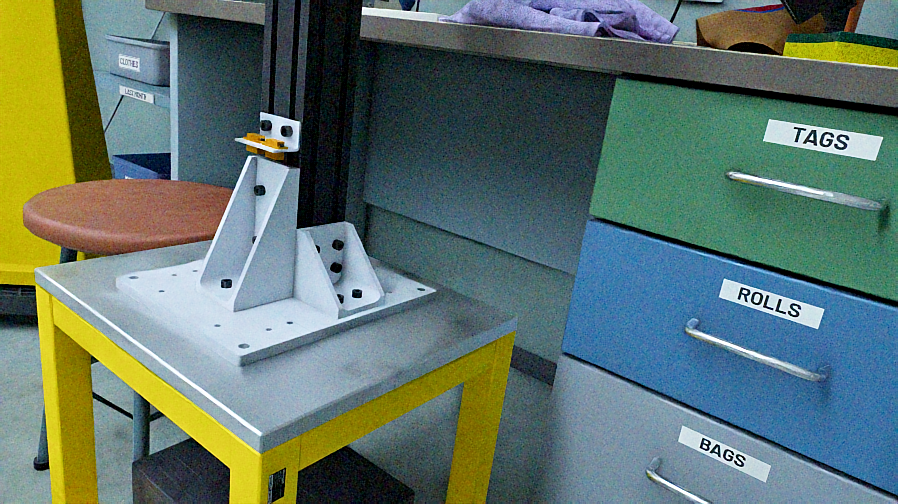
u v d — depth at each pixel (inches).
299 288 23.04
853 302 21.64
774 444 24.35
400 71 62.31
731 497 25.43
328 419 17.73
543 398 56.40
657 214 25.48
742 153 23.10
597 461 29.14
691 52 23.14
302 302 23.01
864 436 22.08
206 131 52.05
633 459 27.95
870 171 20.73
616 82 25.68
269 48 21.85
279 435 16.33
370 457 45.02
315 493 26.57
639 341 26.86
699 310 25.03
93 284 23.00
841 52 21.64
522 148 54.90
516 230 56.67
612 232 26.84
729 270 24.06
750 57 21.93
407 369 20.17
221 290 22.49
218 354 19.36
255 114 55.20
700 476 26.12
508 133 55.55
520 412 53.60
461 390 55.80
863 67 19.95
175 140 50.53
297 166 21.96
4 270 53.40
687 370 25.74
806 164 21.86
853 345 21.85
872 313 21.34
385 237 69.77
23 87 51.28
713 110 23.50
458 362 22.79
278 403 17.25
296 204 22.25
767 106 22.34
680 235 25.03
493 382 25.38
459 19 29.72
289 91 21.57
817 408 22.89
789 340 23.12
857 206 19.86
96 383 49.26
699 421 25.76
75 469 26.01
